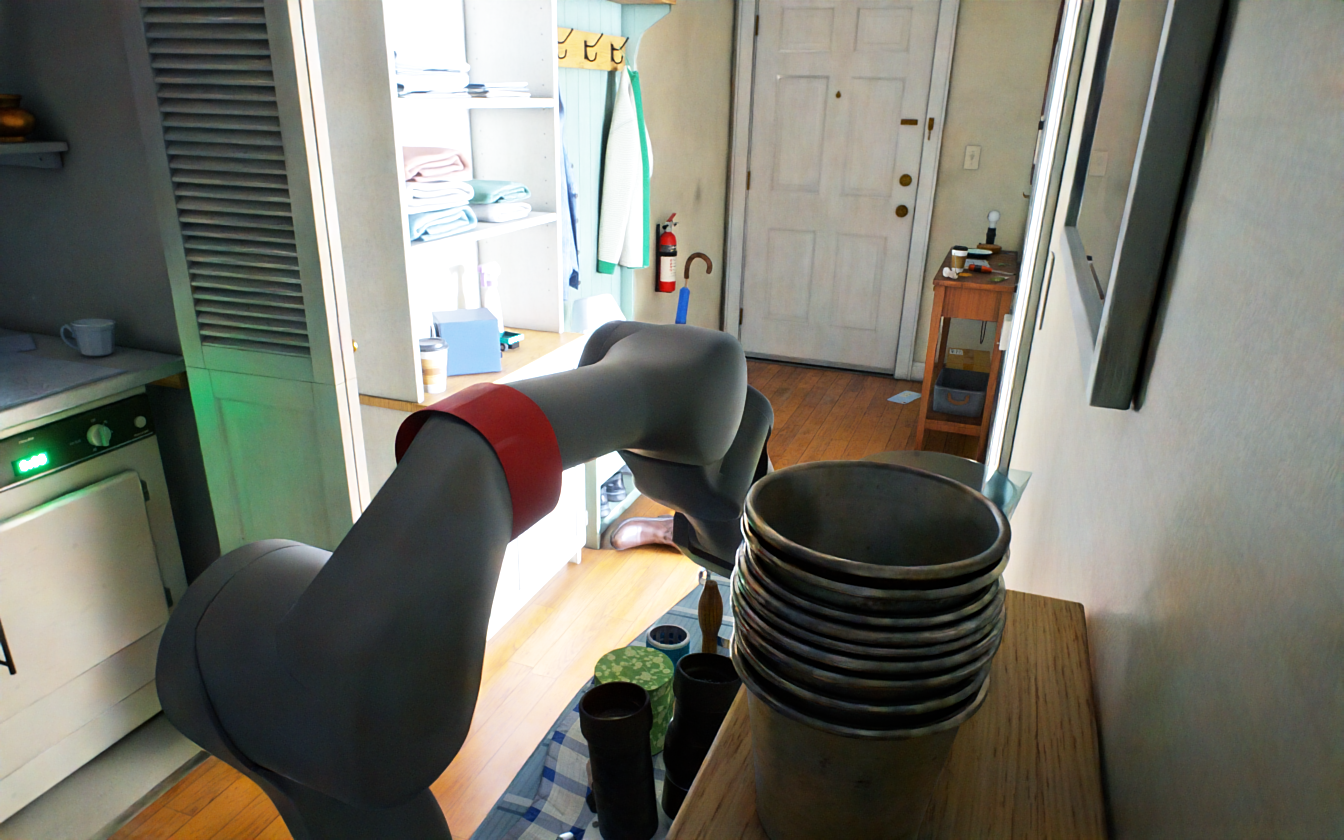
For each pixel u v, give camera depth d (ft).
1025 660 1.405
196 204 5.808
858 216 15.946
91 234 6.790
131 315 6.946
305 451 6.281
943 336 15.244
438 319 7.431
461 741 0.901
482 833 2.592
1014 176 14.859
